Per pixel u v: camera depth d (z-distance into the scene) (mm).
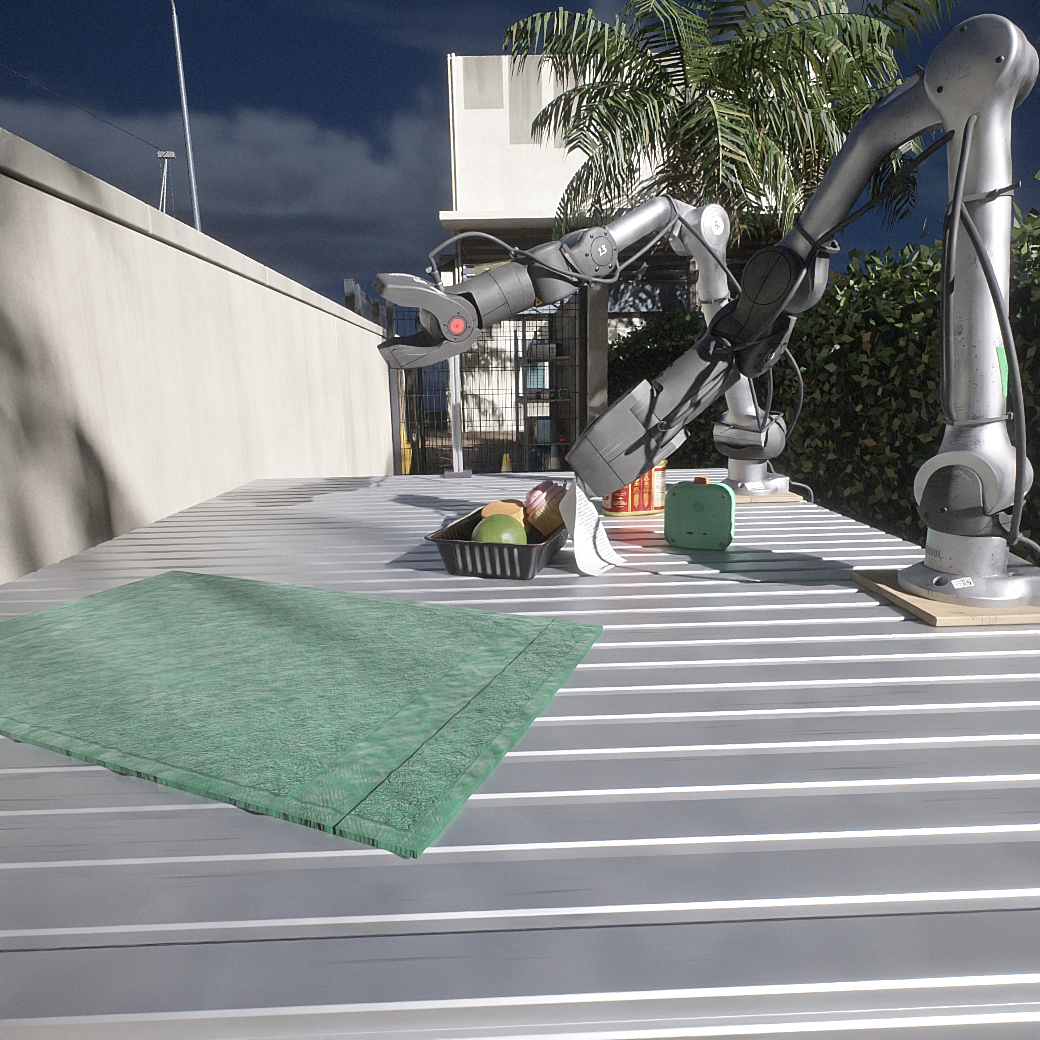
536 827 324
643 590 678
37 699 457
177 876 296
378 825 321
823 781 356
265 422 2120
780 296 692
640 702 446
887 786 355
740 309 734
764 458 1134
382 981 242
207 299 1695
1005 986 239
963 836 317
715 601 641
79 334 1147
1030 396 2004
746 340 717
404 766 370
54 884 293
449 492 1288
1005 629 558
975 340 579
